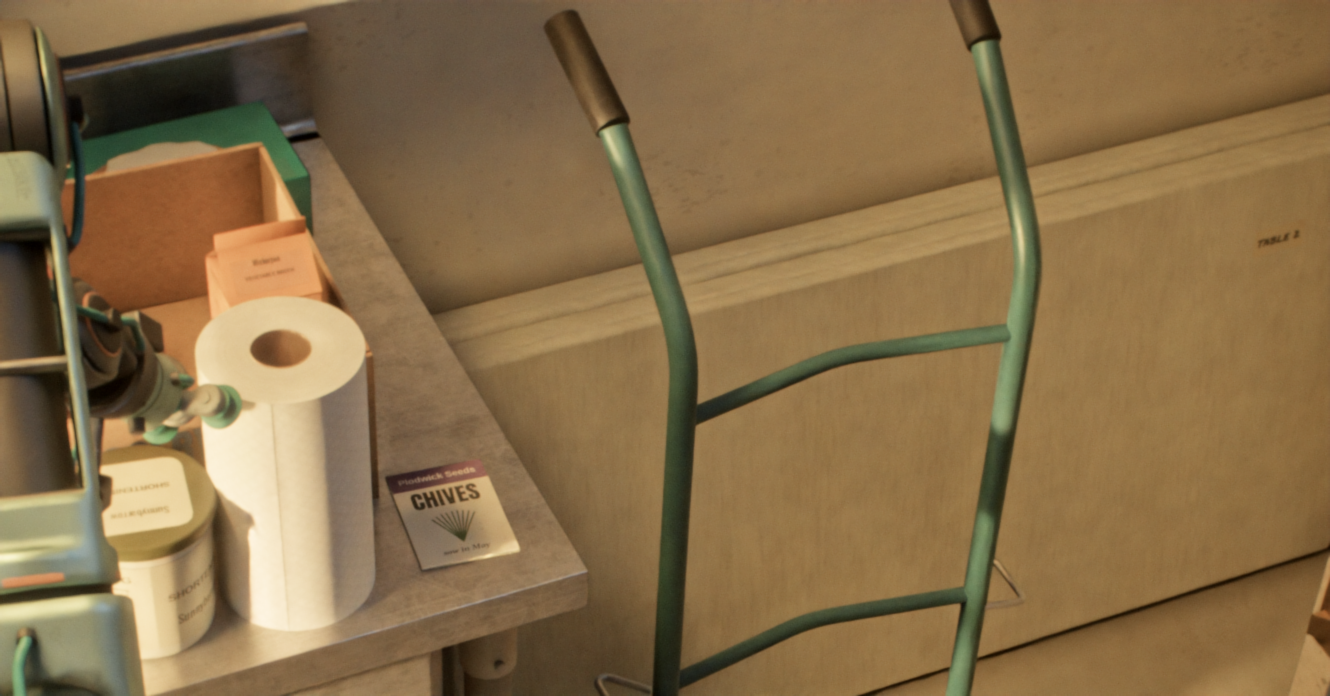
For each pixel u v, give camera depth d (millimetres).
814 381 3058
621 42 2777
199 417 2132
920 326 3080
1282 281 3294
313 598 2135
